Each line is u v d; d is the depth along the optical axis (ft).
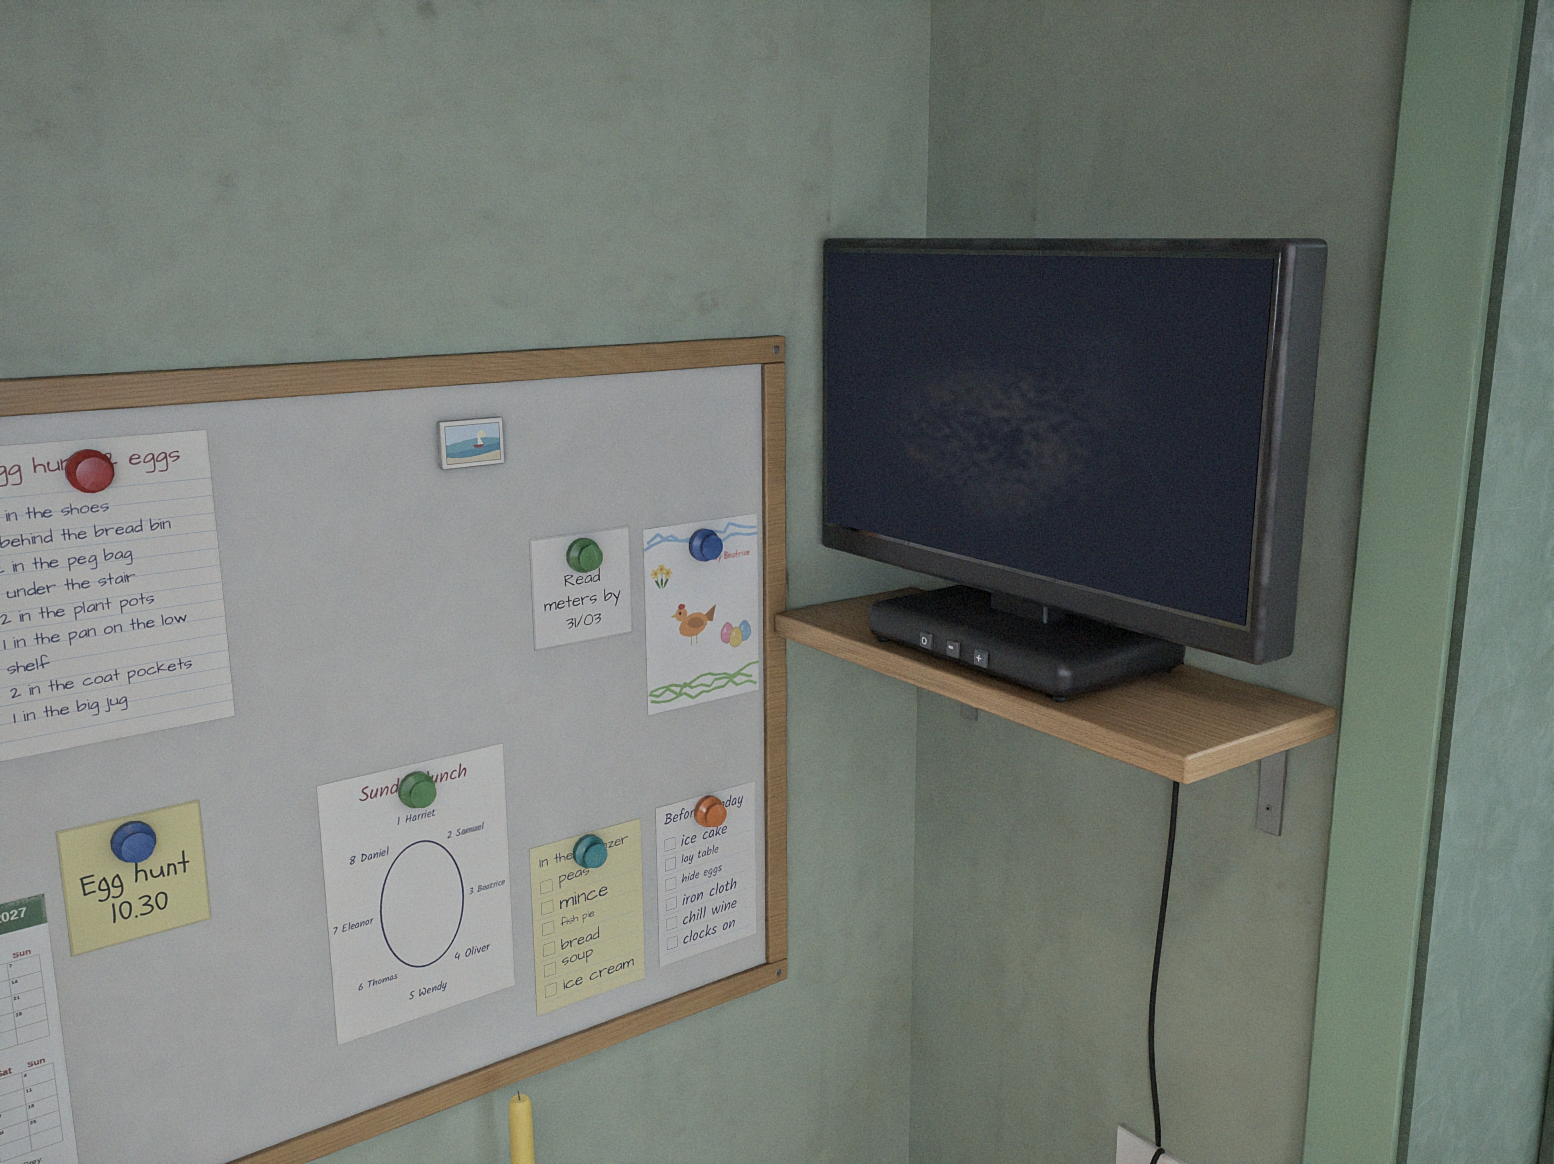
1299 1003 3.617
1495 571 3.165
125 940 3.261
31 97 2.871
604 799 3.960
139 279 3.046
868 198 4.143
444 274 3.436
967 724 4.462
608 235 3.673
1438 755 3.222
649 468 3.844
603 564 3.814
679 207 3.780
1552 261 3.055
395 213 3.339
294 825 3.446
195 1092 3.428
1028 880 4.343
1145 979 4.021
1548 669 3.399
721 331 3.931
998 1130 4.626
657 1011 4.187
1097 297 3.268
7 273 2.902
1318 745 3.462
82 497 3.033
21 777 3.069
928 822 4.684
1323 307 3.286
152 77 2.990
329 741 3.457
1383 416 3.146
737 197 3.880
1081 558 3.420
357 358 3.350
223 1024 3.436
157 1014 3.338
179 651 3.209
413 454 3.446
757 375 3.995
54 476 2.994
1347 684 3.311
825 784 4.474
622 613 3.878
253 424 3.212
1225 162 3.438
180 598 3.188
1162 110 3.560
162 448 3.108
